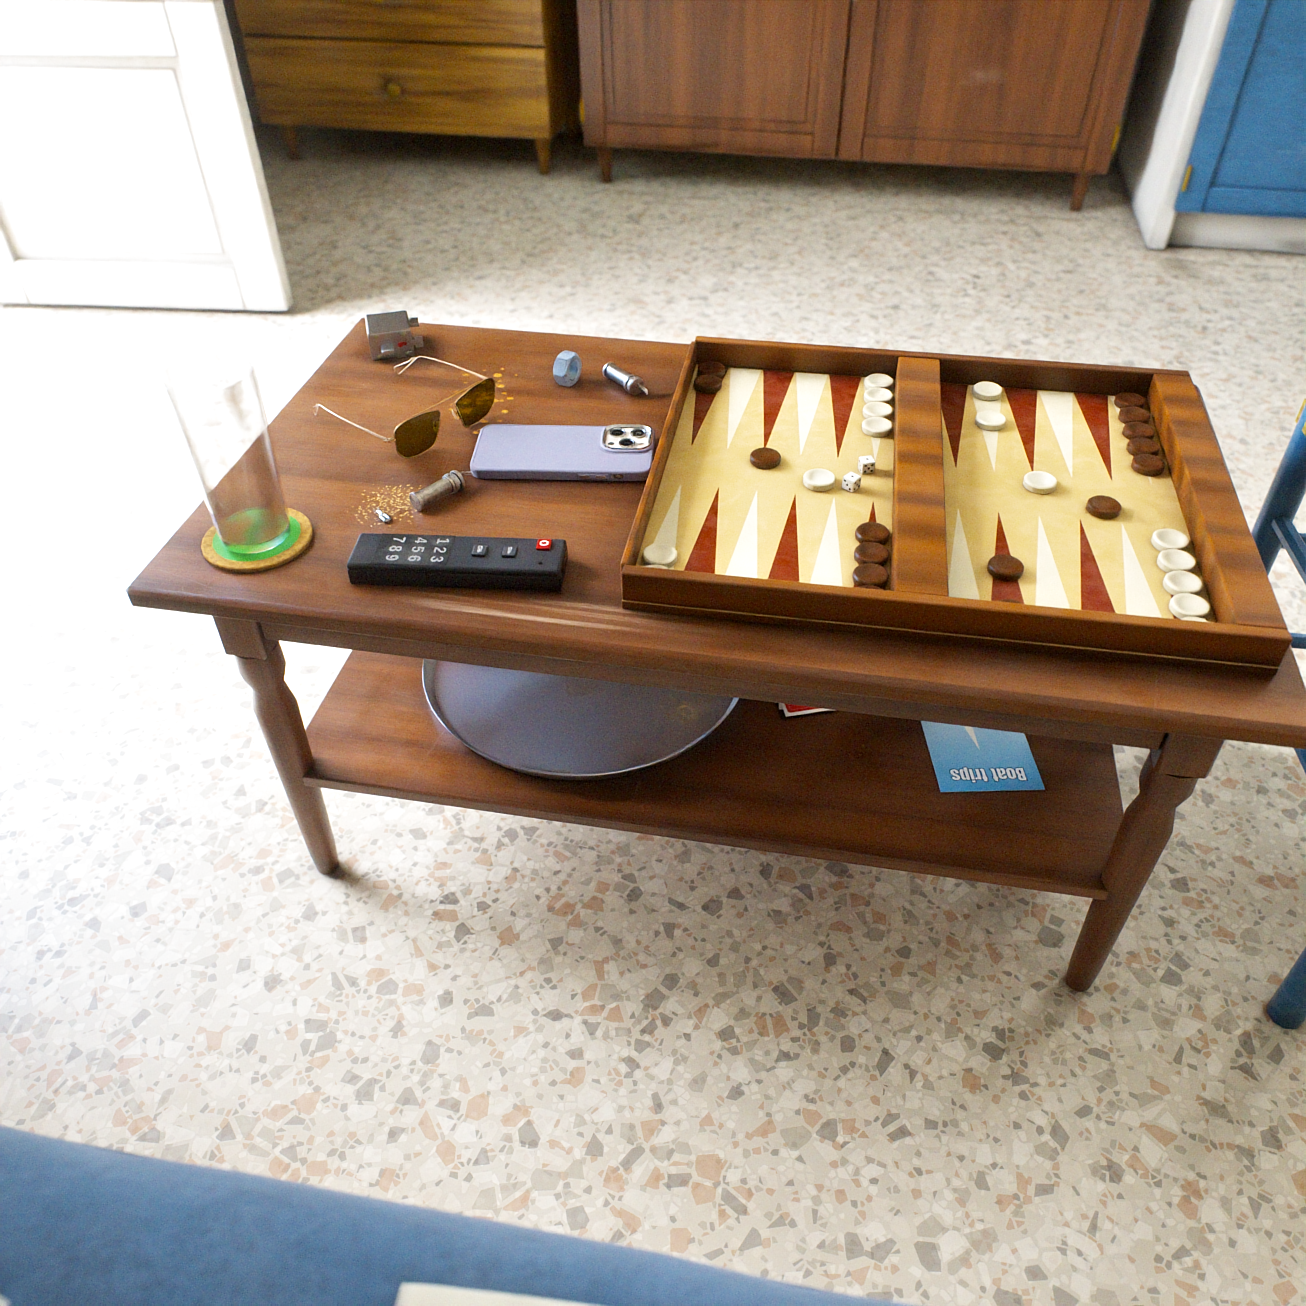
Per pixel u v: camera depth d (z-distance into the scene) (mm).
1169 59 2423
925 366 1086
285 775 1081
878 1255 908
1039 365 1086
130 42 1890
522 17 2523
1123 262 2378
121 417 1917
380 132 3056
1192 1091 1010
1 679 1426
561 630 847
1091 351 2077
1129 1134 981
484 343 1202
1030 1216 930
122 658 1455
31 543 1645
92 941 1134
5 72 1951
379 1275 512
